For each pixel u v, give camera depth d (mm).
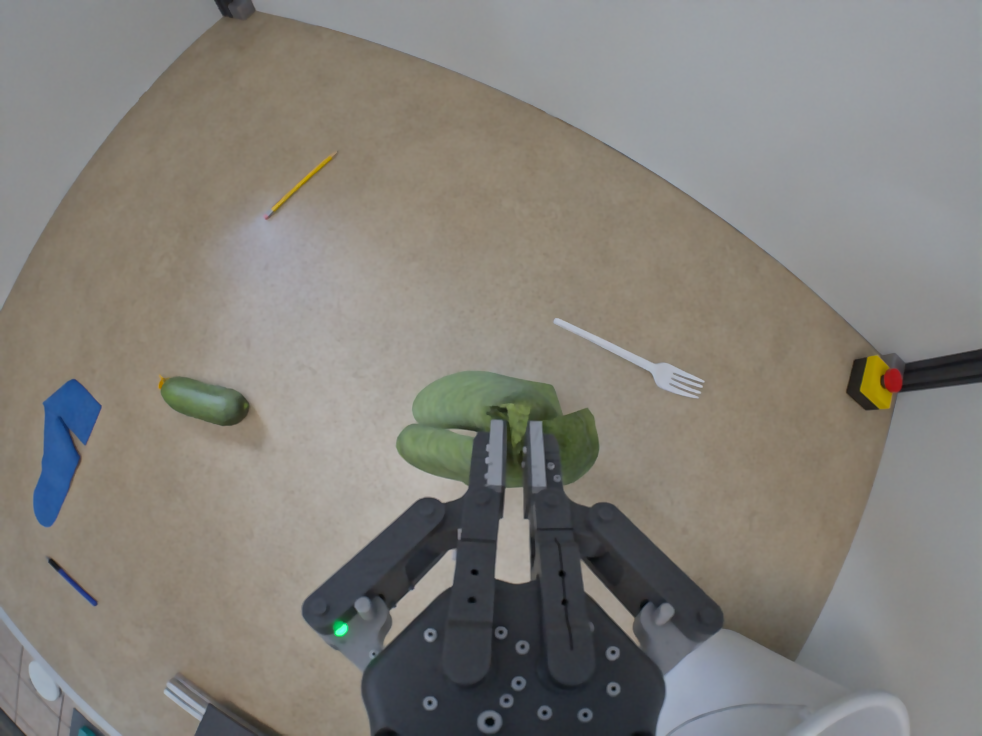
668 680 398
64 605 390
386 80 561
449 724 77
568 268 535
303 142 534
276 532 454
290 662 427
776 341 550
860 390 518
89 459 435
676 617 102
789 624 488
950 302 378
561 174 557
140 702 381
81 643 383
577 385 514
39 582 388
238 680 413
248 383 478
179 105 529
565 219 546
